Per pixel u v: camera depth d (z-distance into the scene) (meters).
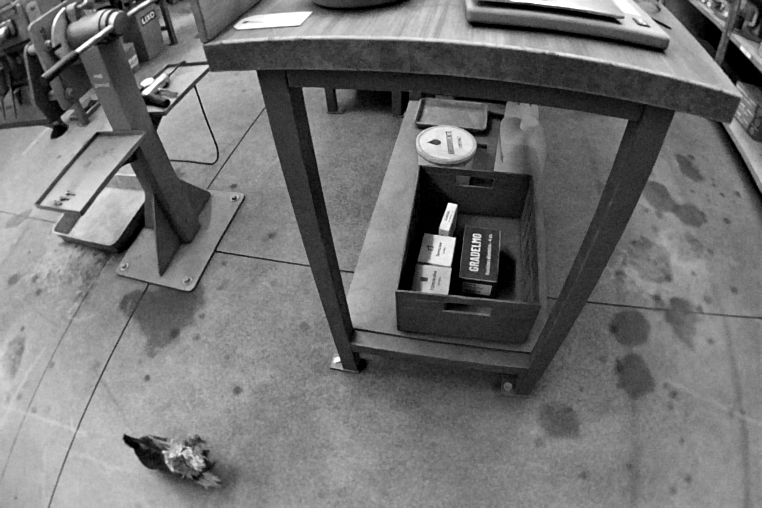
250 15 0.477
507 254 1.117
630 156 0.459
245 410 1.043
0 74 0.838
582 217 1.433
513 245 1.135
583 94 0.418
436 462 0.938
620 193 0.504
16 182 1.839
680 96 0.355
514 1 0.380
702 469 0.816
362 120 1.879
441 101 1.594
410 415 1.024
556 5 0.374
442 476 0.914
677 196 1.483
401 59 0.408
